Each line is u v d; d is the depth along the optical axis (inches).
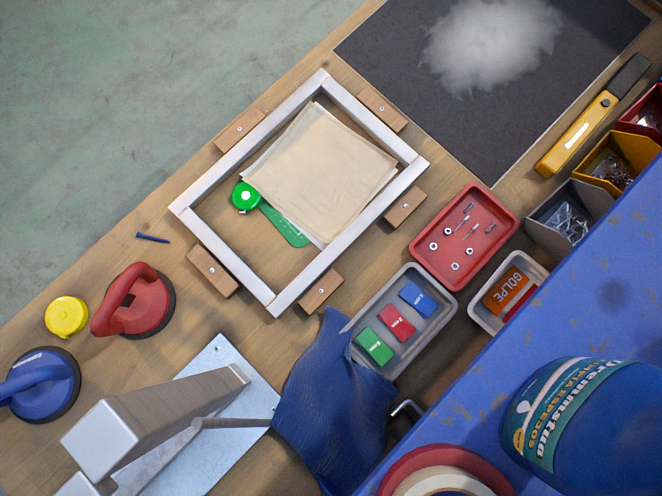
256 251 28.94
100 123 69.32
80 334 27.91
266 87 70.45
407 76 31.28
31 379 23.84
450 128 30.46
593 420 10.74
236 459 26.17
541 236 27.80
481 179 29.71
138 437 11.61
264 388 26.98
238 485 26.11
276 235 29.15
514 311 27.88
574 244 28.54
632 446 9.44
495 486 13.97
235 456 26.21
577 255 16.21
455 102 30.86
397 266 28.70
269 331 27.90
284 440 26.60
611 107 29.63
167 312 27.86
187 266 28.76
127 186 67.21
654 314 15.76
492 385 15.30
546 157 28.95
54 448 26.56
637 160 29.09
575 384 12.42
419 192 28.96
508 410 14.72
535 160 30.13
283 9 73.32
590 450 10.31
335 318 27.33
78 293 28.43
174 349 27.70
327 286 27.75
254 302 28.27
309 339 27.79
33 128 69.20
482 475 14.03
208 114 69.55
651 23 32.23
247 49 71.84
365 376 25.88
